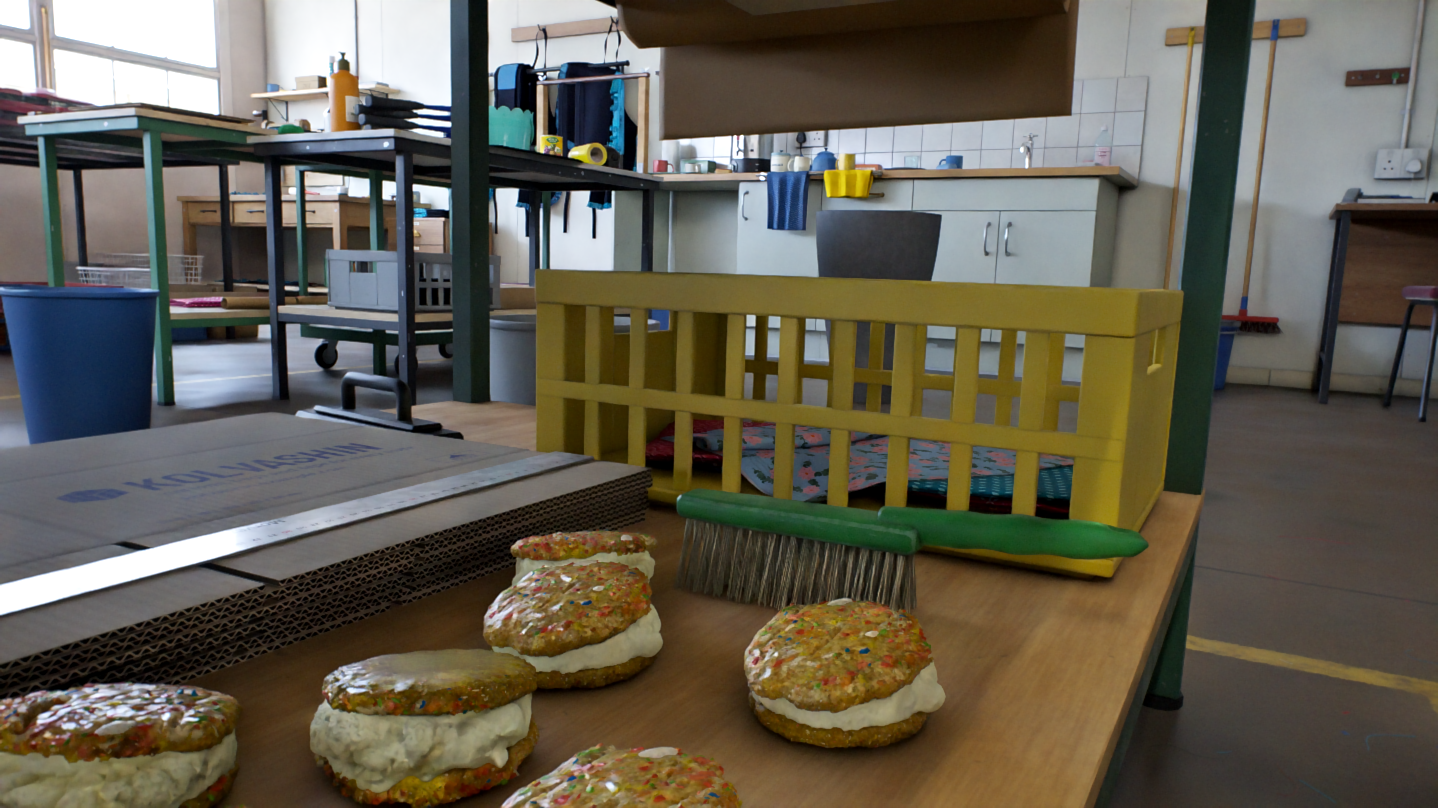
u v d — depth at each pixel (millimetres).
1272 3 4199
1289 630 1263
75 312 2074
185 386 3178
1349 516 1910
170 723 346
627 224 5400
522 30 6111
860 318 728
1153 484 872
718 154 5560
